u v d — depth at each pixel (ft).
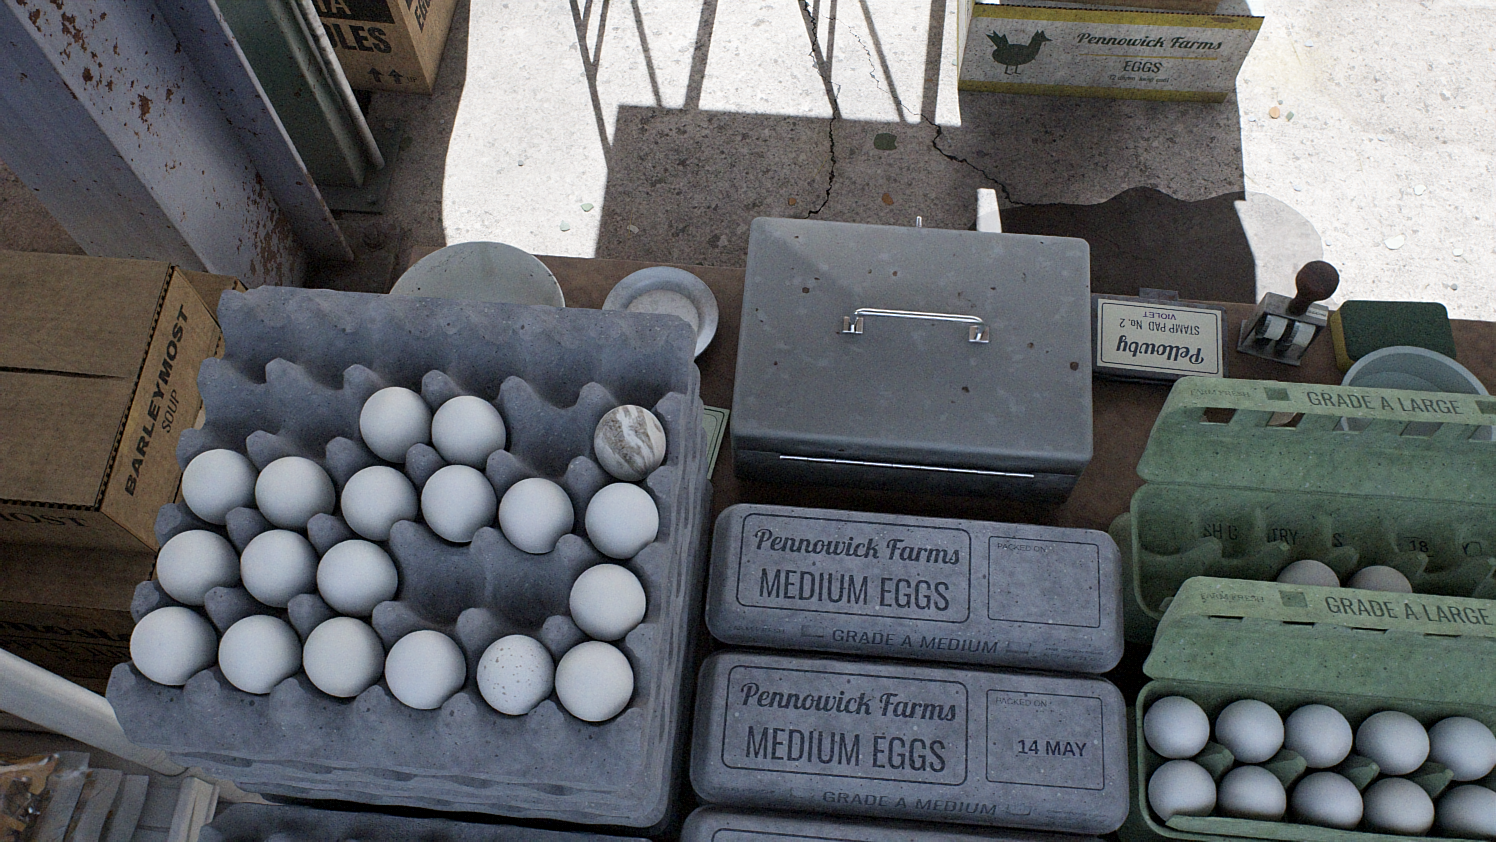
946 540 3.070
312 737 2.416
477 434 2.536
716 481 3.630
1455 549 3.224
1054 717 2.897
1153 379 3.689
